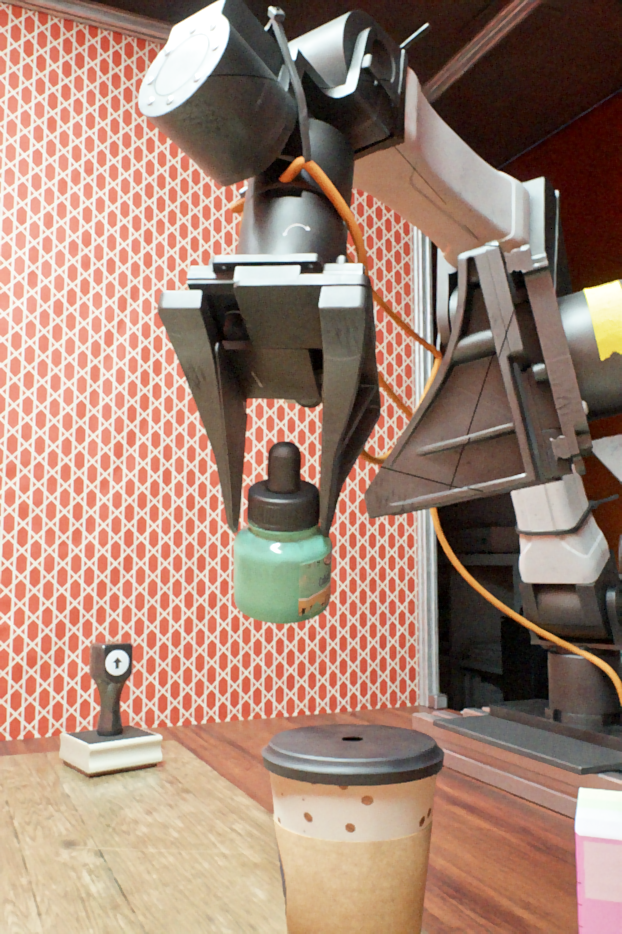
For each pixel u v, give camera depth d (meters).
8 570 0.914
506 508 2.896
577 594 0.692
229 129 0.378
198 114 0.369
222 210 1.066
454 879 0.507
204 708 0.990
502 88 3.137
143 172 1.027
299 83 0.396
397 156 0.488
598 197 3.218
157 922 0.440
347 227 0.414
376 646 1.094
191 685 0.986
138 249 1.014
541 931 0.436
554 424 0.353
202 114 0.370
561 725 0.706
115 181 1.011
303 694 1.044
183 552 0.999
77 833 0.583
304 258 0.360
